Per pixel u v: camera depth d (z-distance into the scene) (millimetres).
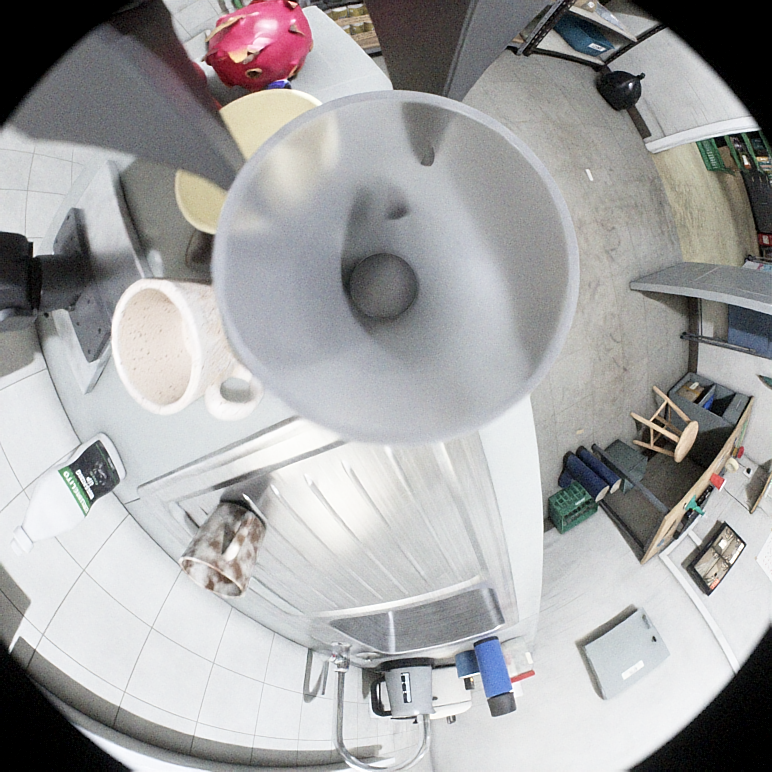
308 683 362
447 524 278
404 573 313
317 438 226
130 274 155
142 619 180
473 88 645
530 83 585
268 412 220
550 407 1188
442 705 404
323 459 241
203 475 242
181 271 175
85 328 156
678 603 375
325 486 253
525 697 494
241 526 204
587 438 1272
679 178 620
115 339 109
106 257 144
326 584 322
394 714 335
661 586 547
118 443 232
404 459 243
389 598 341
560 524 1385
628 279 955
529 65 519
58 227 122
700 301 777
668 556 651
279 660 360
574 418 1219
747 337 437
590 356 1101
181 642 212
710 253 792
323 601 345
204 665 210
